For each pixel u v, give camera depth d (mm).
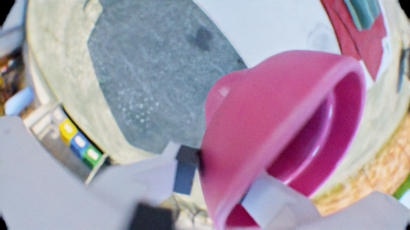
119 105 1155
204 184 51
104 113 1229
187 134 1293
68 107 1225
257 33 190
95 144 1601
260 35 192
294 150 126
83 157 1422
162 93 1061
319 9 128
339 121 76
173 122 1223
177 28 761
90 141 1589
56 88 1040
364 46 119
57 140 1161
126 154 1605
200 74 954
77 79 981
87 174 1448
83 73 945
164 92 1055
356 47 134
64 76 944
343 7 91
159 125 1257
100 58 870
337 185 2099
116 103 1143
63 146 1239
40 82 950
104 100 1130
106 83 1018
